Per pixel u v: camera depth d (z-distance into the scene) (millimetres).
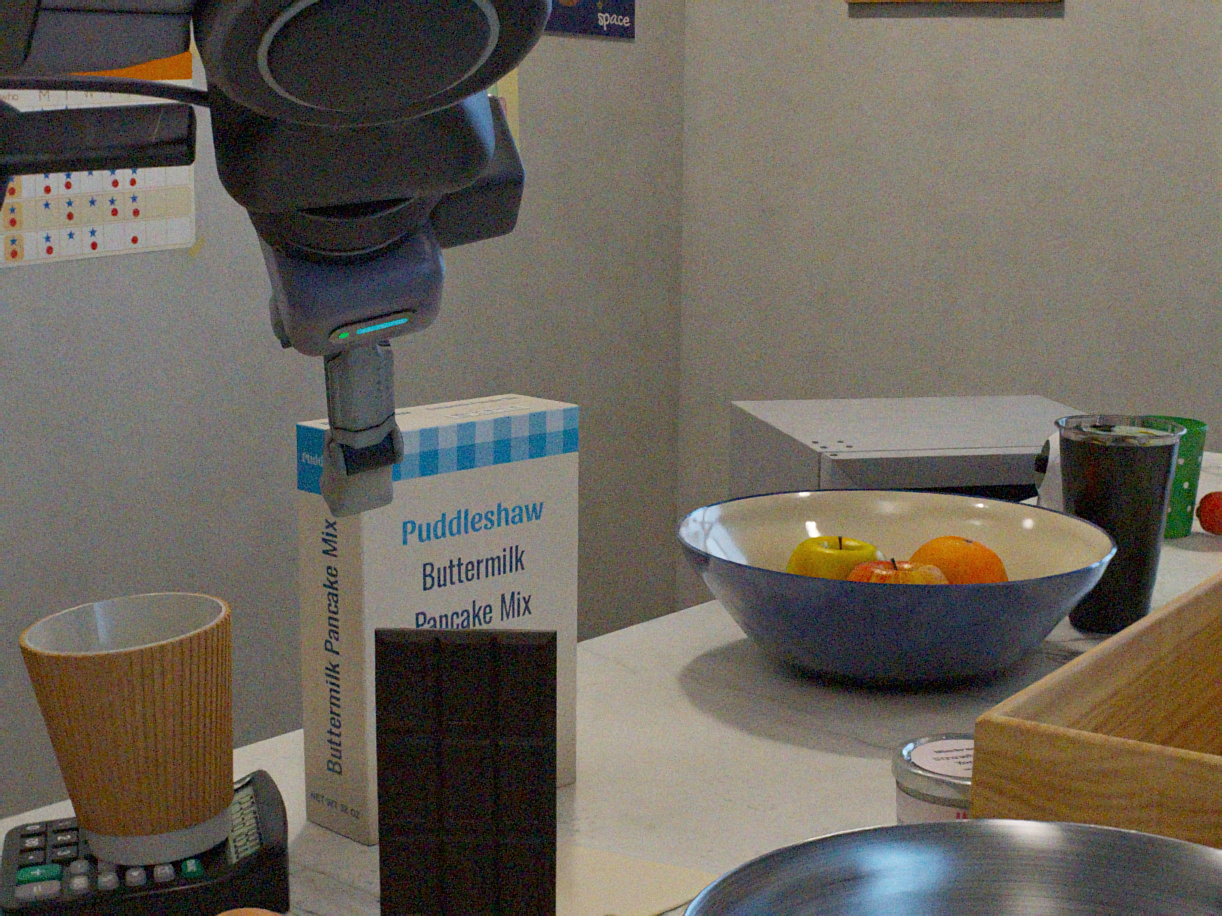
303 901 967
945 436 2643
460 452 1048
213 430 3137
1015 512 1478
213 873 935
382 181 369
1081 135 3446
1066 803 828
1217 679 1107
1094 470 1438
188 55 2995
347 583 1023
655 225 3944
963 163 3599
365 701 1025
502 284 3620
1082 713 933
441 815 824
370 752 1032
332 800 1057
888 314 3743
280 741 1205
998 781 845
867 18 3679
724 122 3912
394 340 3426
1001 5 3504
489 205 426
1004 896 767
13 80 371
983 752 847
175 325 3050
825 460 2497
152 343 3019
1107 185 3429
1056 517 1449
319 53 314
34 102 2788
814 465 2539
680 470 4098
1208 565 1684
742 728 1246
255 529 3233
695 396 4049
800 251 3845
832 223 3791
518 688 814
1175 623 1031
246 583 3232
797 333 3876
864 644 1273
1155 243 3388
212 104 365
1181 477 1771
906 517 1513
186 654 921
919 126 3645
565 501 1107
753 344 3943
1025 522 1469
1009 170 3544
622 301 3894
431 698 813
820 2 3736
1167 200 3363
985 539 1484
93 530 2975
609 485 3935
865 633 1264
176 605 998
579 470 3857
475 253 3555
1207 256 3332
